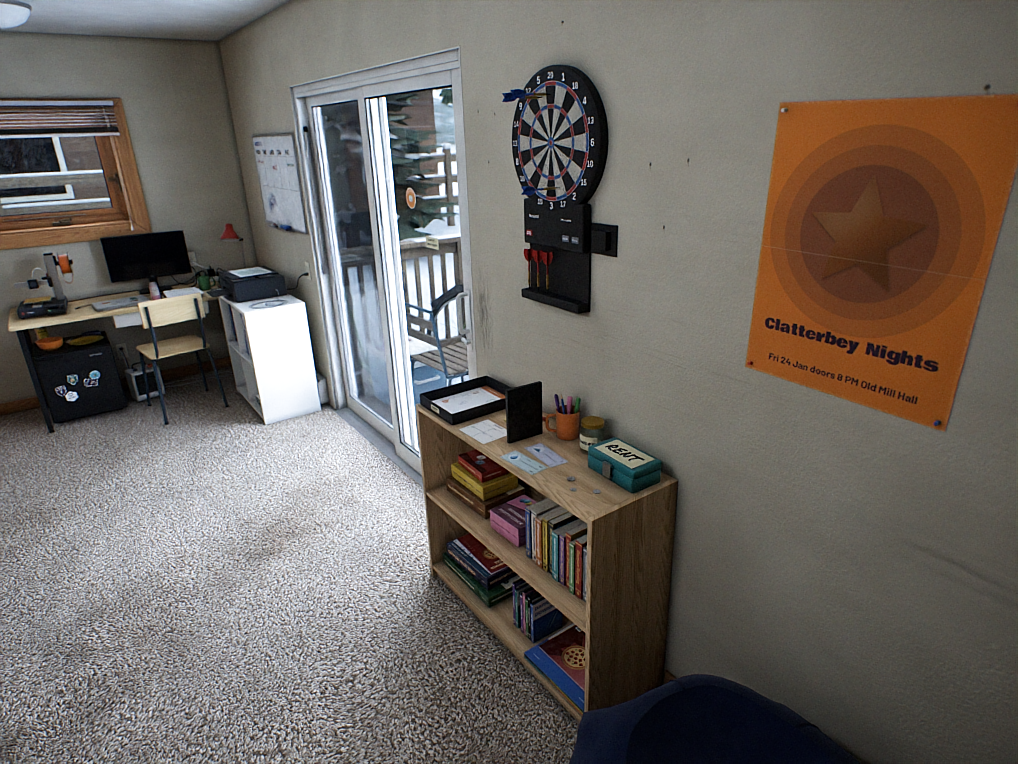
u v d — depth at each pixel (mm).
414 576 2730
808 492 1515
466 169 2385
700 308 1647
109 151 4574
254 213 4960
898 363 1275
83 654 2369
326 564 2825
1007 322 1110
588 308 1994
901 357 1267
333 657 2318
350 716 2080
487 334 2542
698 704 1494
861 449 1382
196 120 4712
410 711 2090
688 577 1923
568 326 2109
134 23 3868
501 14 2013
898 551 1368
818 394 1434
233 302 4210
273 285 4278
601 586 1788
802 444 1497
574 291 2029
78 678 2263
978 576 1248
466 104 2285
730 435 1665
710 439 1724
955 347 1184
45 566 2874
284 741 2001
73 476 3650
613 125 1742
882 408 1322
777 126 1363
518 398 2074
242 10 3588
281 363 4173
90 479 3611
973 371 1171
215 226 4987
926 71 1120
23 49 4053
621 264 1842
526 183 2057
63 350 4239
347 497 3346
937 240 1167
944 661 1343
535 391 2103
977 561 1243
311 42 3281
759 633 1745
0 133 4066
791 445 1522
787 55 1312
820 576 1543
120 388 4448
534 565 2112
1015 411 1132
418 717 2068
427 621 2475
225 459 3788
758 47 1358
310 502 3311
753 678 1803
